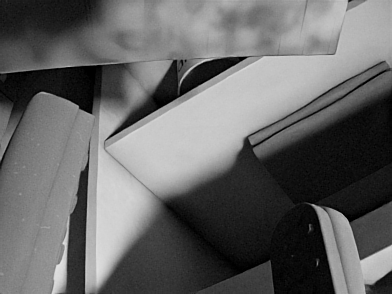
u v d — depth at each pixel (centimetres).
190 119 60.2
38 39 28.1
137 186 65.6
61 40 28.5
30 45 28.3
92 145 61.4
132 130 60.4
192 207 73.8
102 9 27.5
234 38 30.7
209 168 67.8
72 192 5.4
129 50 30.0
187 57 31.2
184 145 63.5
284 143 59.8
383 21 53.6
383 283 29.0
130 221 57.7
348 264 7.4
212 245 83.4
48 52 28.9
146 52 30.4
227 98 58.7
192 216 75.6
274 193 74.9
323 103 59.5
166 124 60.2
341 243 7.7
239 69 56.0
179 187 69.7
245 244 84.9
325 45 32.3
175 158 65.0
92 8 27.3
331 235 7.9
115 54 30.0
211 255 79.9
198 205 73.7
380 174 76.8
